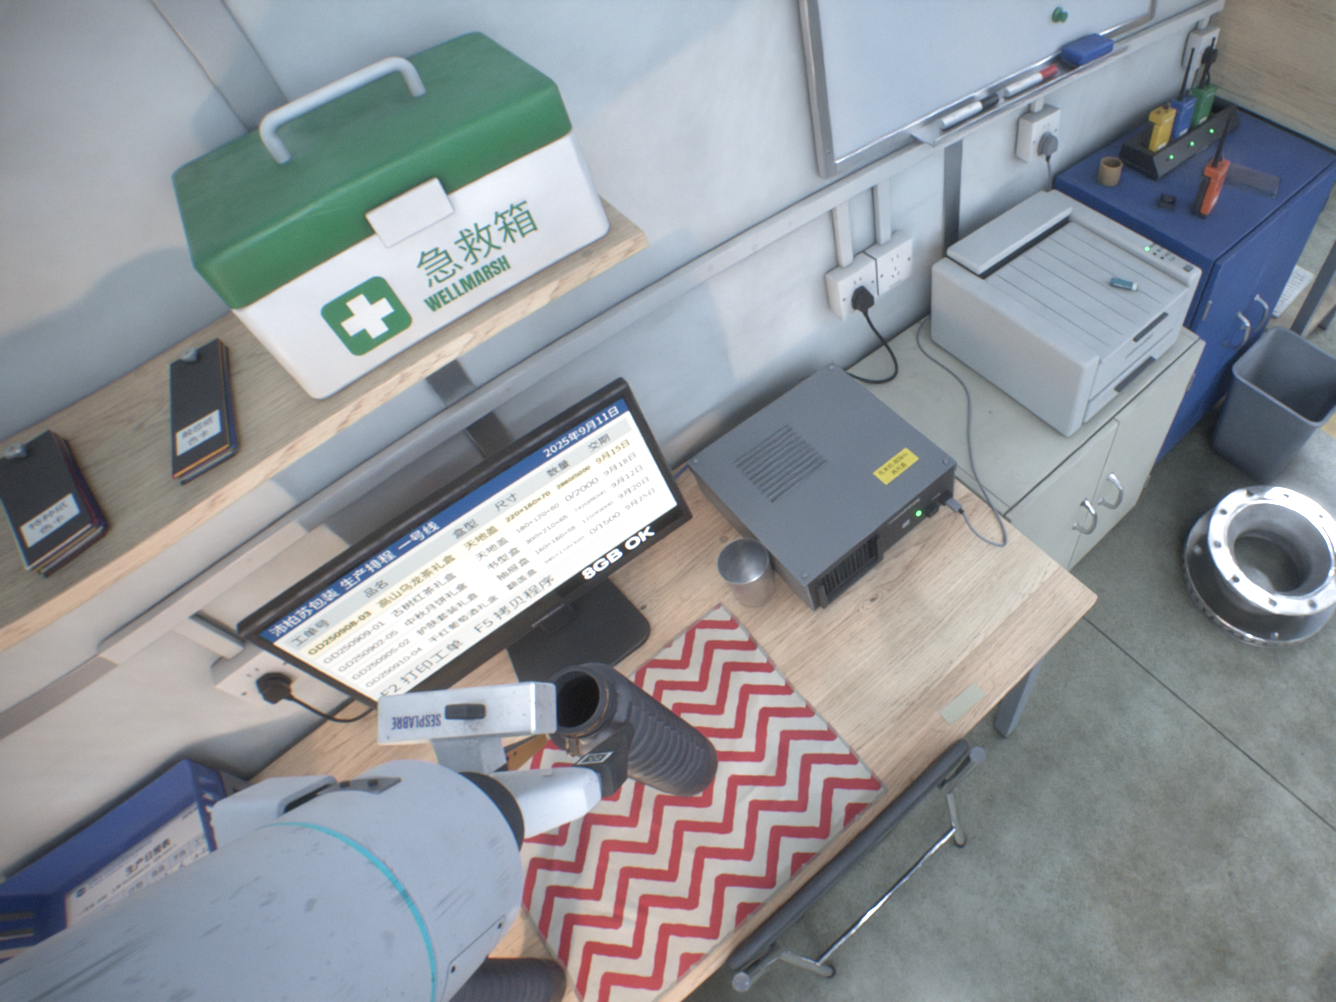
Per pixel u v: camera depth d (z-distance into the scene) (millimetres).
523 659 1031
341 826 223
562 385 988
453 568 801
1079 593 1088
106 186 495
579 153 578
